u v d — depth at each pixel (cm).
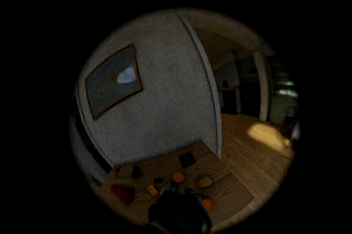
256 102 144.1
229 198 11.9
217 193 16.2
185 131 53.2
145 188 23.4
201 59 38.2
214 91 47.4
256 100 141.2
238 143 111.6
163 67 35.2
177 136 52.6
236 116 221.5
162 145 51.6
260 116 134.0
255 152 72.5
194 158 40.4
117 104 33.2
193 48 34.1
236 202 8.9
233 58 149.9
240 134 131.6
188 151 48.3
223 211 7.8
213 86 45.9
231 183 17.7
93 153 52.0
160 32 22.2
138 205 12.2
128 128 40.4
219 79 280.3
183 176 27.3
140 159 50.2
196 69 40.8
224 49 128.9
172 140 52.6
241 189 12.8
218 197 14.3
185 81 42.0
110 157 40.3
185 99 45.9
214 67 264.9
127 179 28.0
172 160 43.4
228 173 23.0
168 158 46.1
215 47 124.0
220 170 26.5
